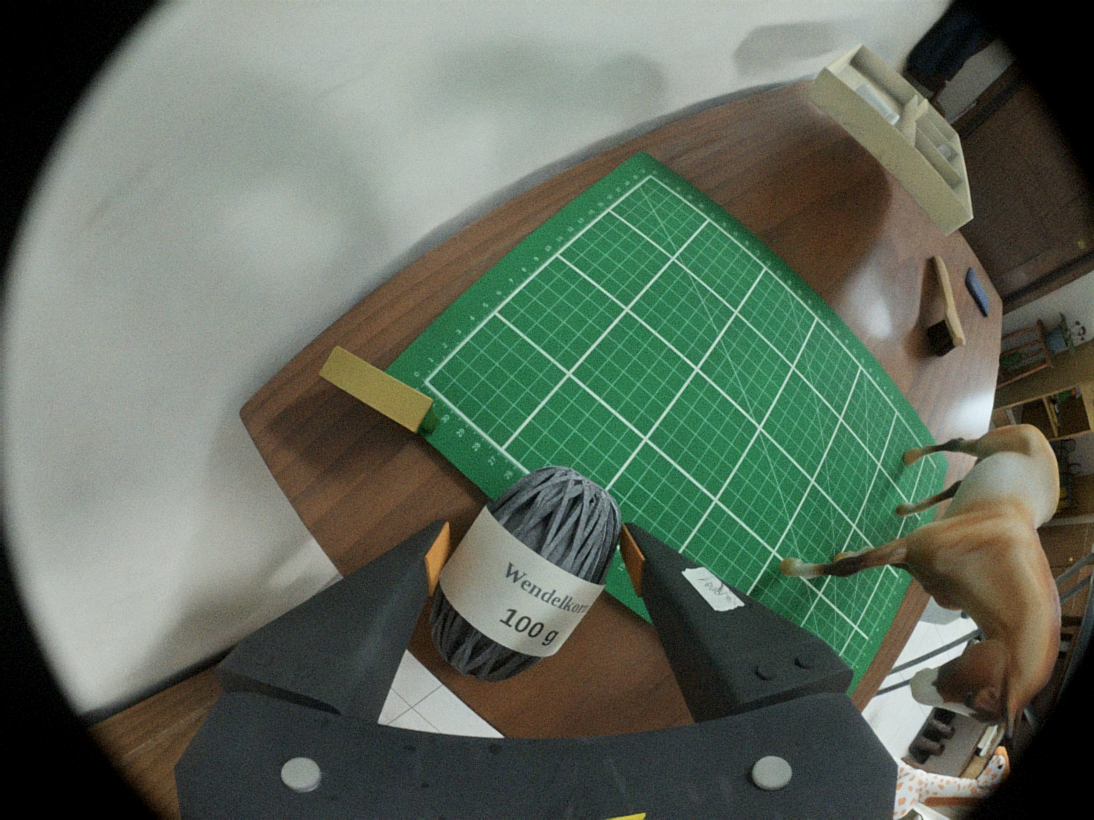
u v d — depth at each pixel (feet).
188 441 0.529
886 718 3.174
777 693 0.176
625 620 0.575
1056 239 2.450
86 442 0.298
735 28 0.636
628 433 0.631
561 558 0.408
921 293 0.883
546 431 0.614
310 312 0.602
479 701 0.513
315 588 2.682
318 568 2.220
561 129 0.681
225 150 0.261
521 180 0.754
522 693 0.526
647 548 0.408
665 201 0.757
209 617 1.175
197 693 1.230
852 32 0.956
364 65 0.305
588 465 0.611
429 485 0.582
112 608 0.509
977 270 1.045
